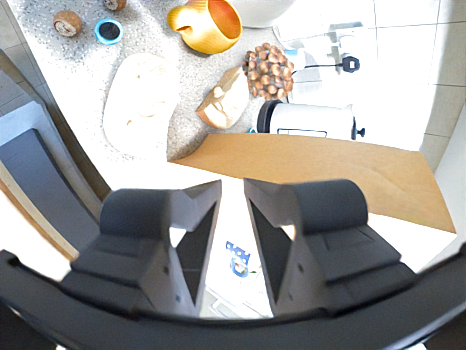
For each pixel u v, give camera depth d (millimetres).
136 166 187
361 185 84
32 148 384
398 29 189
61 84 100
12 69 168
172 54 183
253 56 249
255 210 83
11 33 263
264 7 173
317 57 380
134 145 152
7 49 277
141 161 191
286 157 144
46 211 457
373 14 204
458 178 190
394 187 73
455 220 180
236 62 279
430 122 252
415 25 158
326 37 322
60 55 89
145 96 138
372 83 322
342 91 399
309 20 314
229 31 197
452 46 128
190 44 173
